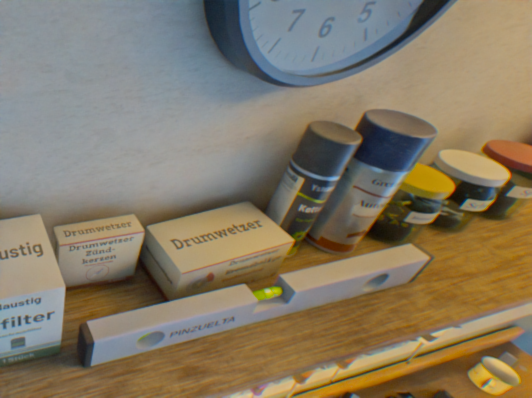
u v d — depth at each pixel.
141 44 0.357
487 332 1.284
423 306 0.437
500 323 1.257
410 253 0.441
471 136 0.579
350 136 0.410
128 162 0.439
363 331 0.415
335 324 0.423
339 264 0.431
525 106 0.568
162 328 0.381
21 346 0.380
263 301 0.420
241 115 0.439
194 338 0.412
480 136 0.585
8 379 0.385
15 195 0.426
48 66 0.347
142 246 0.485
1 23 0.315
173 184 0.479
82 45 0.343
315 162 0.423
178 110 0.413
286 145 0.488
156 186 0.474
